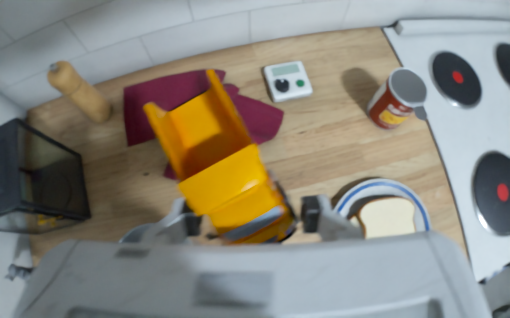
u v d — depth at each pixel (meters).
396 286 0.100
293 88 0.522
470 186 0.488
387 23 0.578
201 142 0.179
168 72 0.559
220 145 0.177
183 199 0.168
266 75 0.534
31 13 0.326
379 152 0.511
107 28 0.422
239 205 0.145
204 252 0.121
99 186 0.502
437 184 0.494
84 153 0.519
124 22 0.423
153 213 0.489
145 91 0.545
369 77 0.552
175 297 0.101
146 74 0.560
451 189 0.495
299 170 0.505
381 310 0.094
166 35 0.486
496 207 0.468
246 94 0.543
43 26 0.360
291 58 0.563
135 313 0.094
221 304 0.099
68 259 0.113
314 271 0.110
